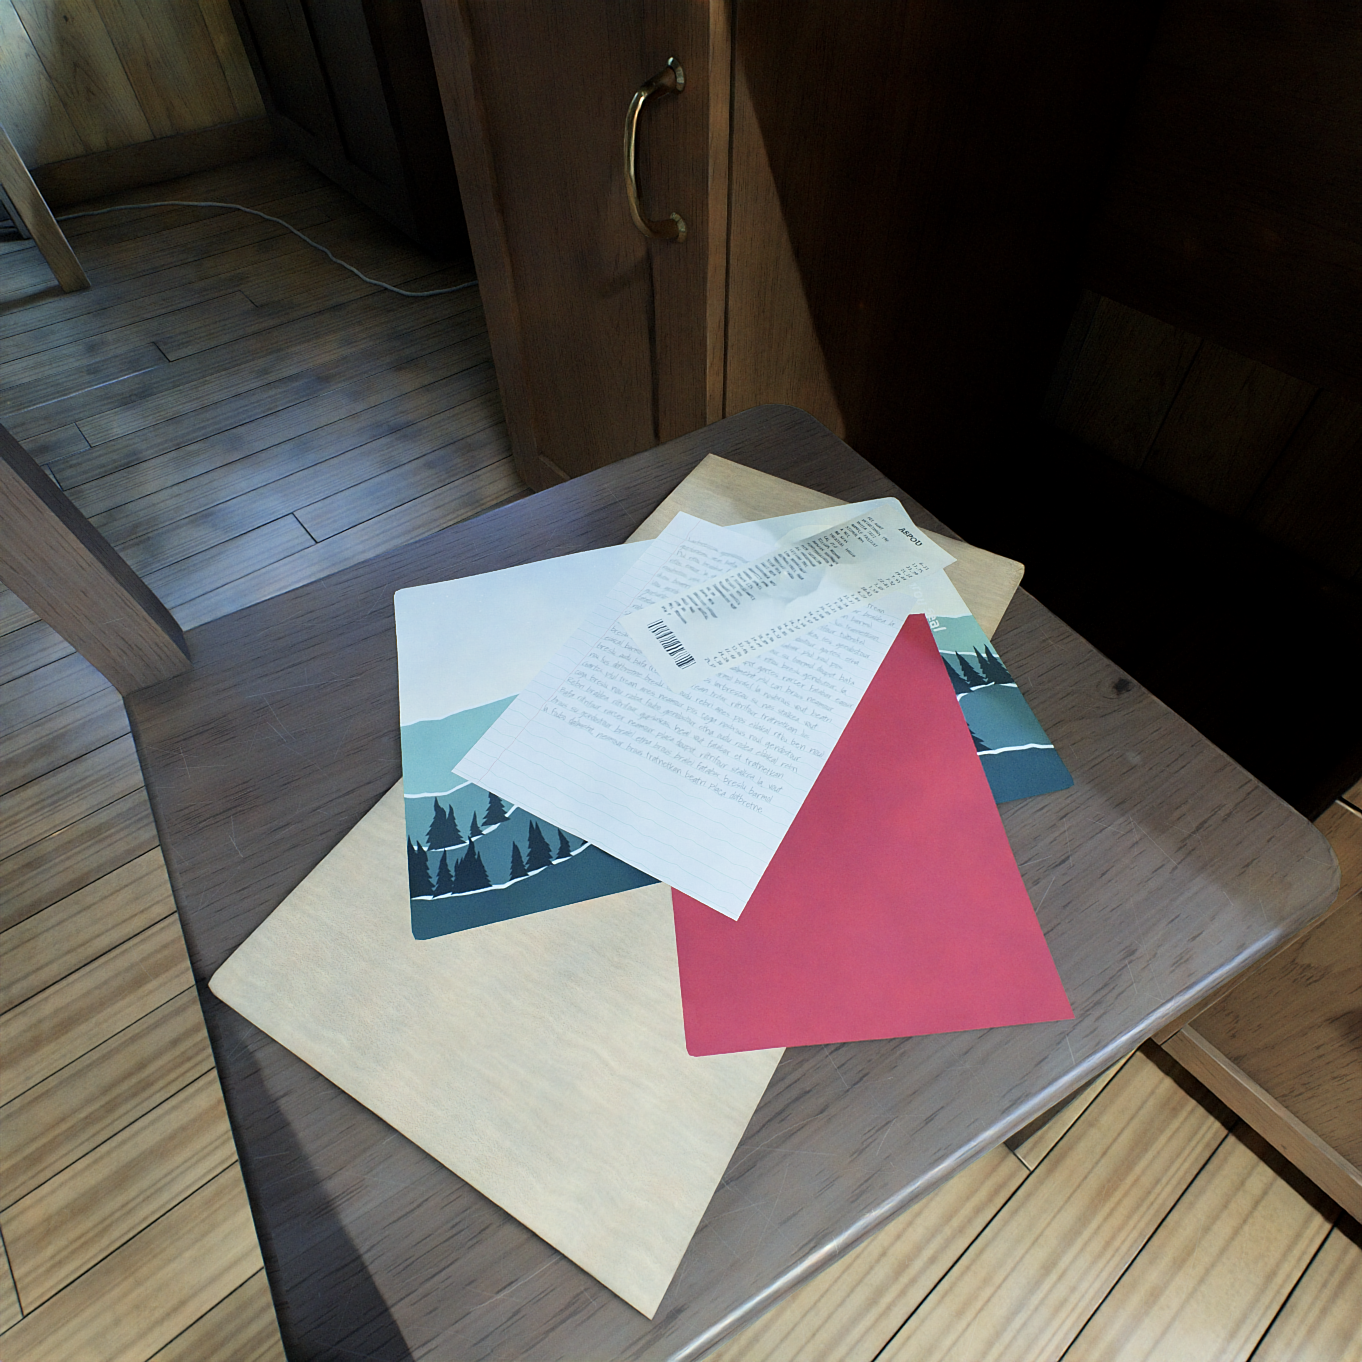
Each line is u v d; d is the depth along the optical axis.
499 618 0.465
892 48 0.644
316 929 0.354
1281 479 1.022
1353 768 0.516
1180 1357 0.633
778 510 0.518
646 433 0.867
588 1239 0.286
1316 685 1.021
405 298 1.613
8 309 1.584
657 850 0.374
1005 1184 0.700
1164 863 0.375
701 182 0.618
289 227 1.785
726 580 0.478
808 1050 0.327
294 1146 0.308
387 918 0.356
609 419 0.913
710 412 0.756
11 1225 0.688
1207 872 0.372
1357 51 0.734
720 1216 0.293
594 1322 0.276
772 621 0.458
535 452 1.088
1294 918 0.360
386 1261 0.286
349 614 0.471
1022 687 0.437
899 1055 0.326
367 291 1.628
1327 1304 0.652
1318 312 0.843
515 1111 0.310
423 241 1.625
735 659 0.440
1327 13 0.737
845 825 0.381
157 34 1.798
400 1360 0.271
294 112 1.807
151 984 0.806
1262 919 0.359
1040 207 0.889
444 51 0.794
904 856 0.373
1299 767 0.949
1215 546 1.111
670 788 0.393
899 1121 0.311
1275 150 0.807
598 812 0.385
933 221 0.792
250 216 1.829
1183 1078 0.749
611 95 0.659
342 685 0.440
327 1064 0.321
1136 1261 0.668
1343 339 0.838
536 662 0.443
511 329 0.969
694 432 0.576
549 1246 0.289
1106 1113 0.732
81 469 1.291
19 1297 0.660
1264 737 0.974
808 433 0.574
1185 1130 0.724
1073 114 0.832
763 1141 0.308
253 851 0.381
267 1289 0.660
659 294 0.722
